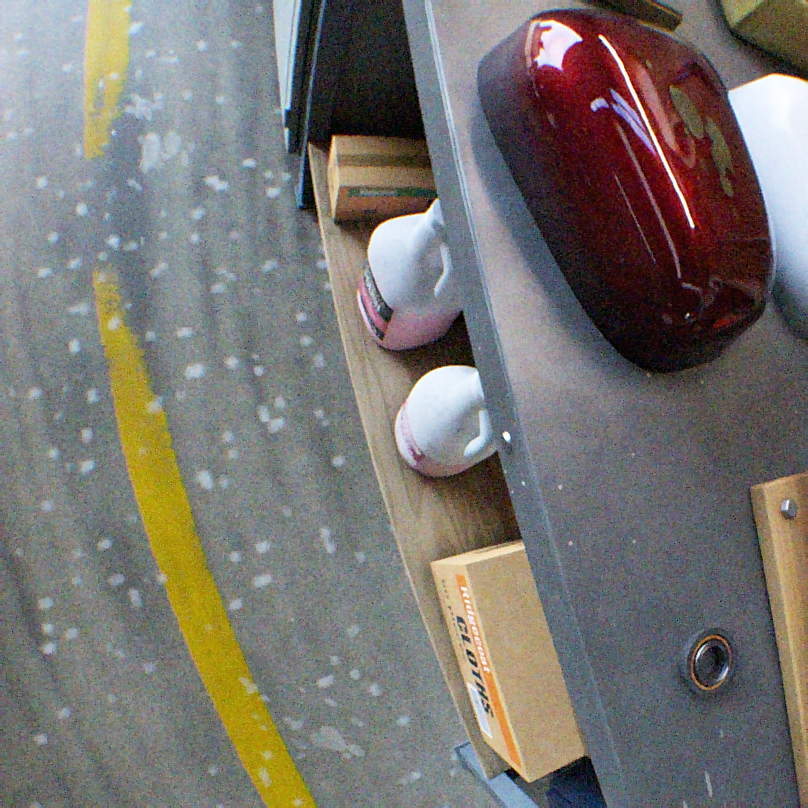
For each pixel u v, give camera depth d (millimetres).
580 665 212
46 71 339
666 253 161
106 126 454
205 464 710
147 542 661
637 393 208
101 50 389
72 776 583
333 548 871
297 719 848
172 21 451
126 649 648
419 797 1008
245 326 714
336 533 871
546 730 725
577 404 192
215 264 656
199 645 731
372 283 587
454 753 1052
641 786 229
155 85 483
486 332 176
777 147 212
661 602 226
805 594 271
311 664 861
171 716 702
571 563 197
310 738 865
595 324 192
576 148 143
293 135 578
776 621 271
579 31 124
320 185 601
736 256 174
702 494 236
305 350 790
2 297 425
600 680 210
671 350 198
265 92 618
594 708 217
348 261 656
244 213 665
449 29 132
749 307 194
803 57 245
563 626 211
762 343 253
